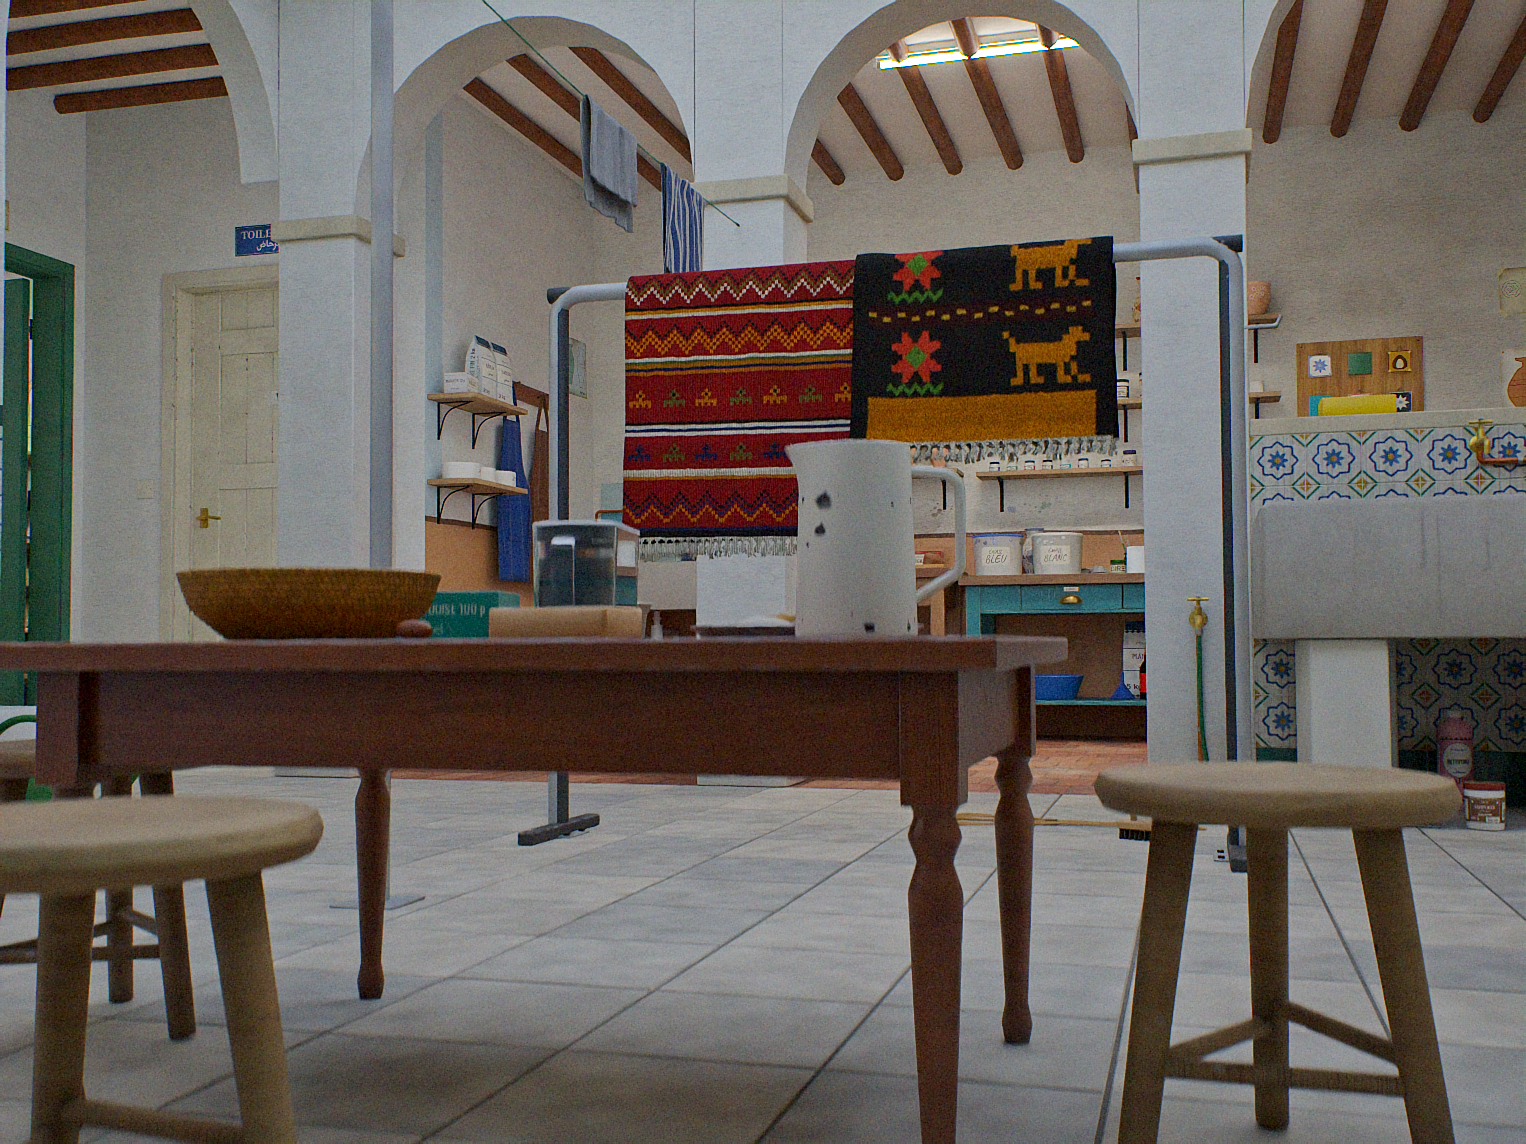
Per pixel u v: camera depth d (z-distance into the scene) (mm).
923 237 7609
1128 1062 1266
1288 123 7090
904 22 4888
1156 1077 1253
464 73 5377
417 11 5204
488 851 3311
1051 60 6108
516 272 7190
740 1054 1670
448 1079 1584
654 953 2214
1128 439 7286
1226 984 2006
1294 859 3146
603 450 8054
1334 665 3710
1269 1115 1410
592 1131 1412
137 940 2347
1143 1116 1249
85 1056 1689
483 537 6808
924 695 1198
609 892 2757
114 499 6728
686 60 4918
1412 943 1210
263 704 1383
